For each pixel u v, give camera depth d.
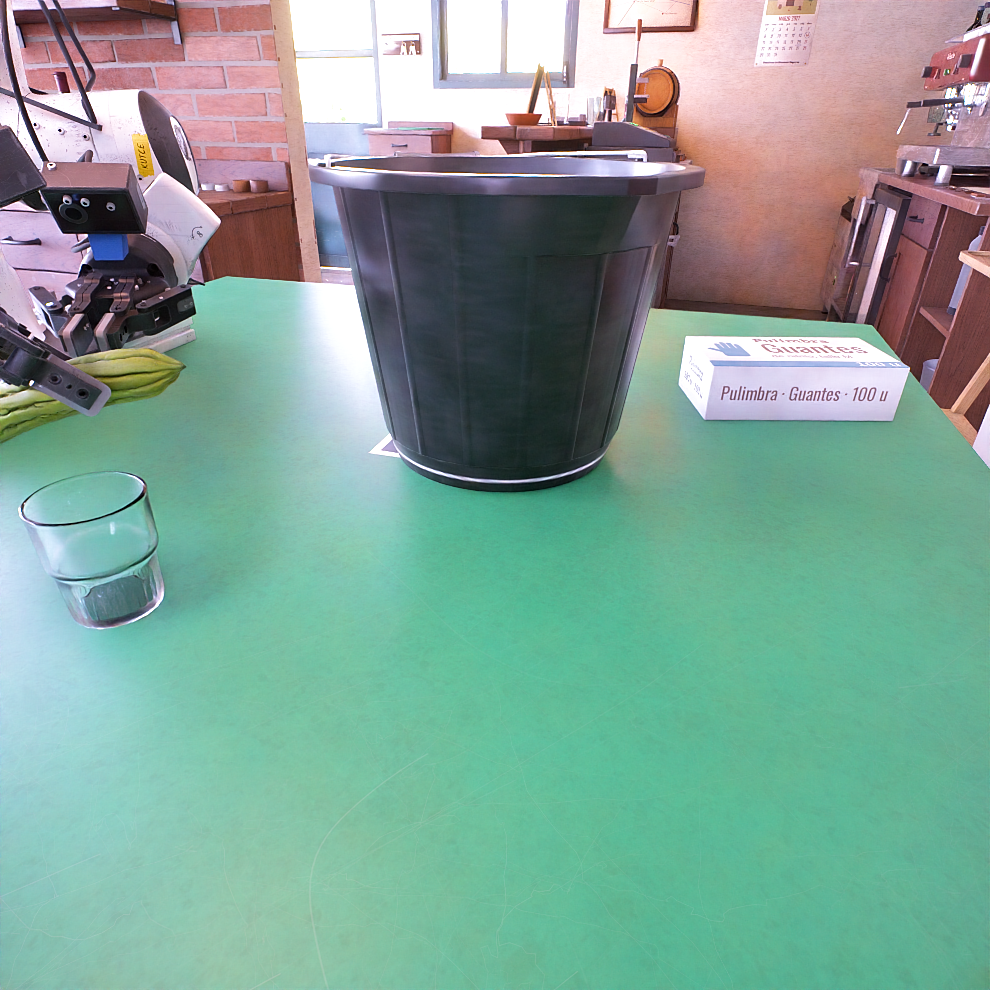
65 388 0.393
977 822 0.324
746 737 0.368
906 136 3.973
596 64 4.274
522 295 0.493
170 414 0.766
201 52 1.889
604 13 4.117
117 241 0.566
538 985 0.261
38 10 1.756
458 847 0.310
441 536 0.545
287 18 1.850
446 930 0.278
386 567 0.506
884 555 0.527
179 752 0.355
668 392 0.848
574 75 4.337
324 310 1.202
